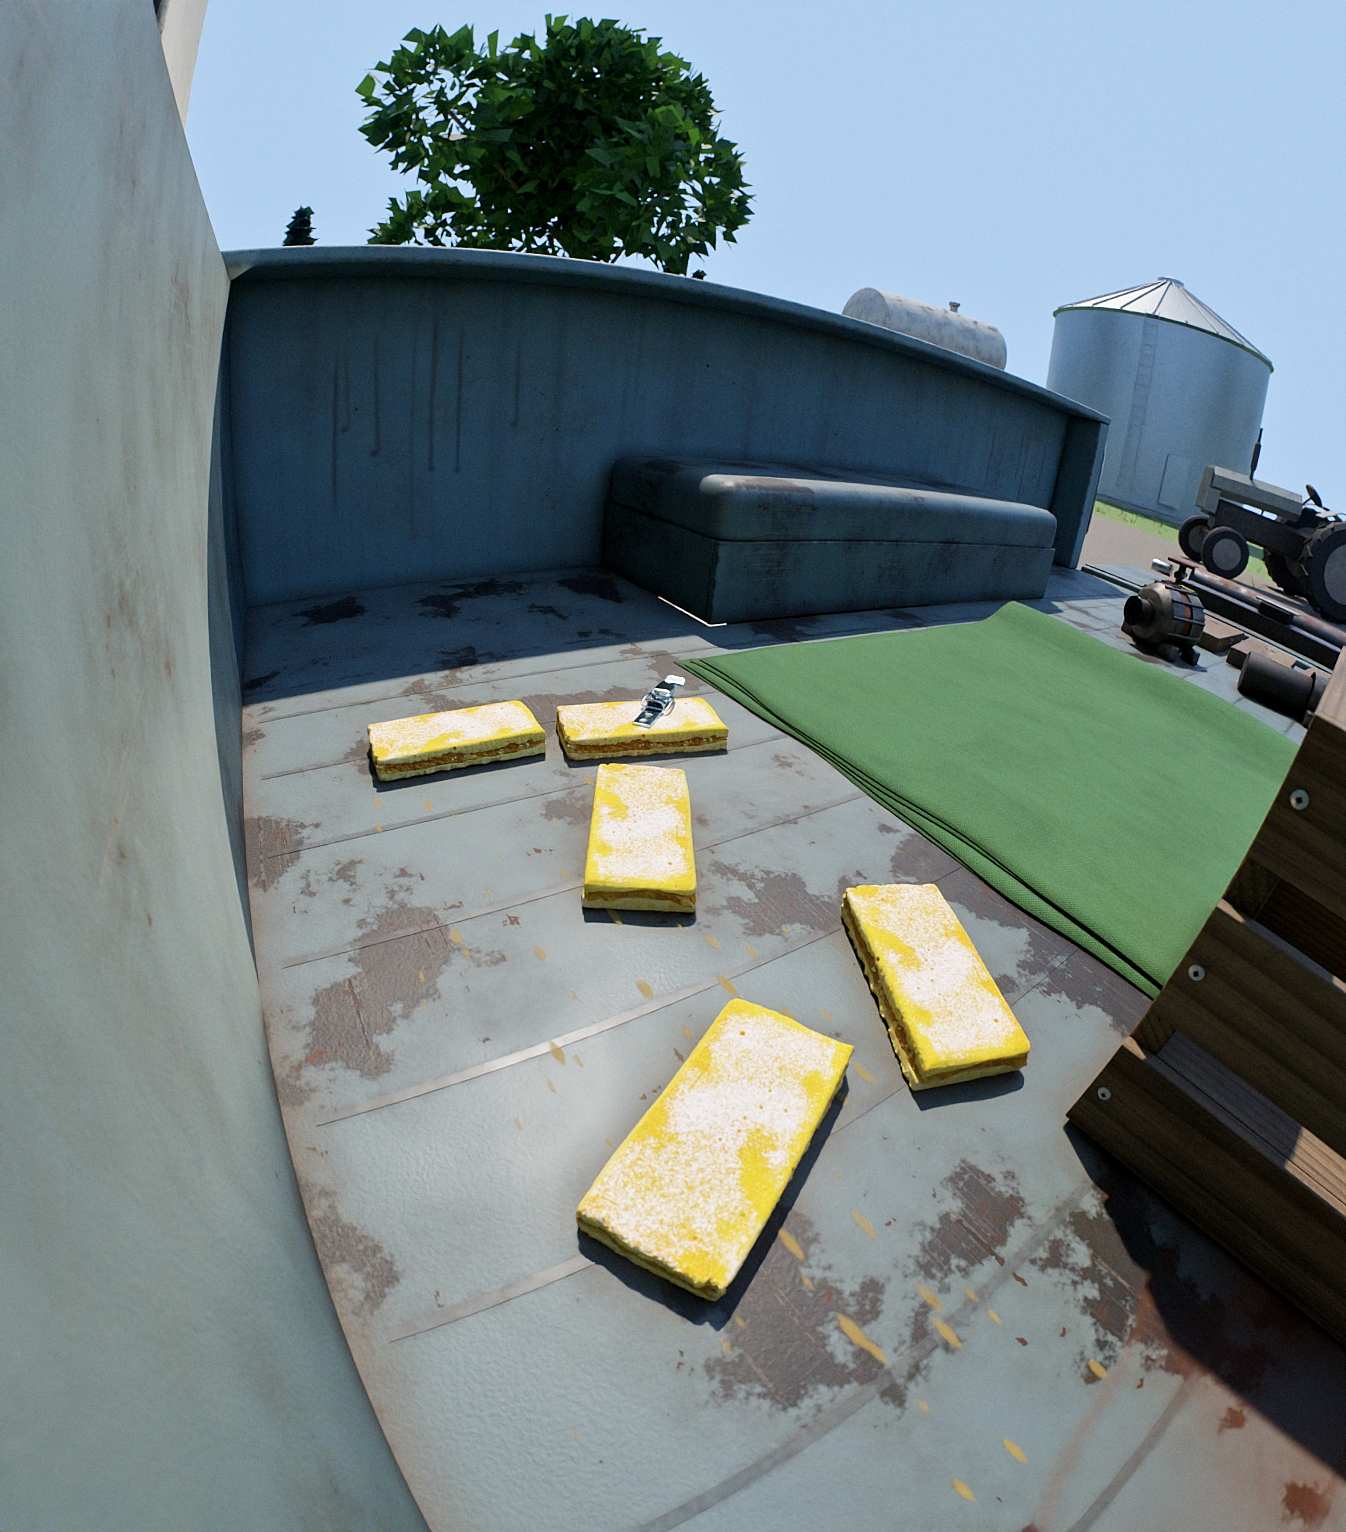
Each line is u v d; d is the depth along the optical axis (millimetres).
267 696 621
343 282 712
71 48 57
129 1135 93
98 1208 68
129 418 188
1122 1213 239
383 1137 261
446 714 574
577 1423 165
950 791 573
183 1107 132
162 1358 61
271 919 367
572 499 1065
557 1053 318
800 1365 190
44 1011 77
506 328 868
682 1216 229
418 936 377
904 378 1302
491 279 810
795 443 1242
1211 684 1013
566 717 593
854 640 905
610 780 508
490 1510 129
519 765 556
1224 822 572
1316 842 178
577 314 910
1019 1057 311
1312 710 895
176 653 274
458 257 689
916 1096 310
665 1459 155
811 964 391
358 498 879
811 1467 152
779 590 949
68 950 95
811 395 1206
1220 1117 216
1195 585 1610
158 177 173
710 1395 179
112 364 157
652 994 361
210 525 462
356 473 860
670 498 929
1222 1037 215
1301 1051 183
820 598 1000
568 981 363
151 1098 113
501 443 956
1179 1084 235
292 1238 178
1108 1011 360
